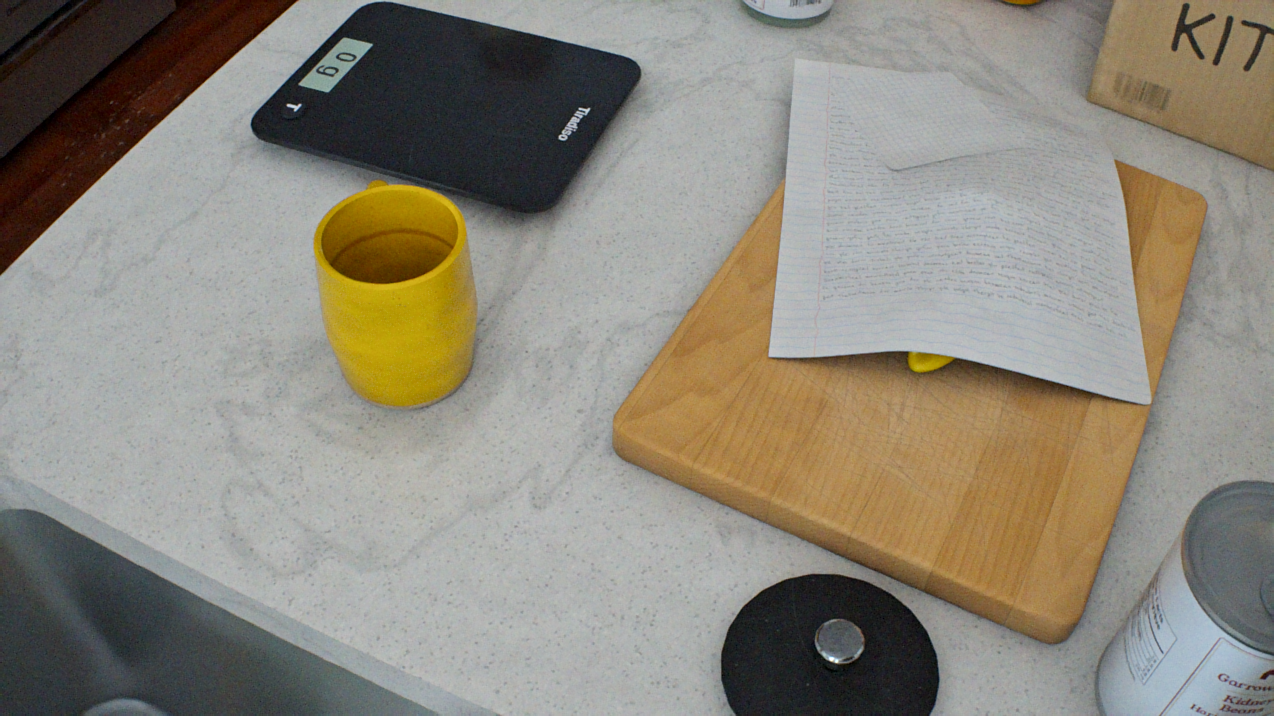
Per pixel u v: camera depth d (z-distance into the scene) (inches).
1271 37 30.41
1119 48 32.85
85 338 27.20
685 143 32.37
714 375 26.02
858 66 33.53
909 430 25.23
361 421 25.97
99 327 27.44
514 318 28.07
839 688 21.61
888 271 27.56
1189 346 28.29
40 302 27.89
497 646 22.64
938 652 22.84
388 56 33.38
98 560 26.13
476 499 24.80
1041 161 30.59
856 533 23.55
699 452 24.68
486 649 22.59
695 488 24.94
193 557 23.55
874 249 28.23
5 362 26.62
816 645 21.33
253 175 31.05
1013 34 36.64
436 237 26.15
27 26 80.74
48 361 26.70
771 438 24.98
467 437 25.81
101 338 27.22
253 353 27.10
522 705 21.87
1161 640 19.68
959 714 21.98
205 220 29.90
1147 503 25.23
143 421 25.71
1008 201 28.54
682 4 36.78
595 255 29.49
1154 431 26.54
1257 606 18.41
